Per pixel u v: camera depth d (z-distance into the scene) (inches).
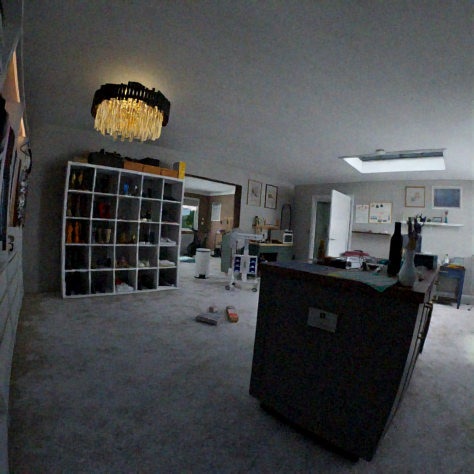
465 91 54.56
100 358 65.31
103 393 49.92
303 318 43.33
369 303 34.41
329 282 39.24
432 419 41.41
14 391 40.76
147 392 53.74
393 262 44.53
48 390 45.35
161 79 76.78
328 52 56.44
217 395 56.07
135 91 67.61
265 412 50.36
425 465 29.21
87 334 79.00
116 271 145.23
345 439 34.52
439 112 71.96
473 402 43.16
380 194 195.42
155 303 125.27
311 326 42.00
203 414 48.44
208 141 144.31
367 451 31.19
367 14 39.55
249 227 221.59
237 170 206.11
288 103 90.32
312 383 40.93
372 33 45.16
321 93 79.26
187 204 355.31
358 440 32.89
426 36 40.04
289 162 176.90
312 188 247.32
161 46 58.56
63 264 109.91
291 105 91.68
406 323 29.99
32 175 106.80
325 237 334.38
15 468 22.84
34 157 106.16
